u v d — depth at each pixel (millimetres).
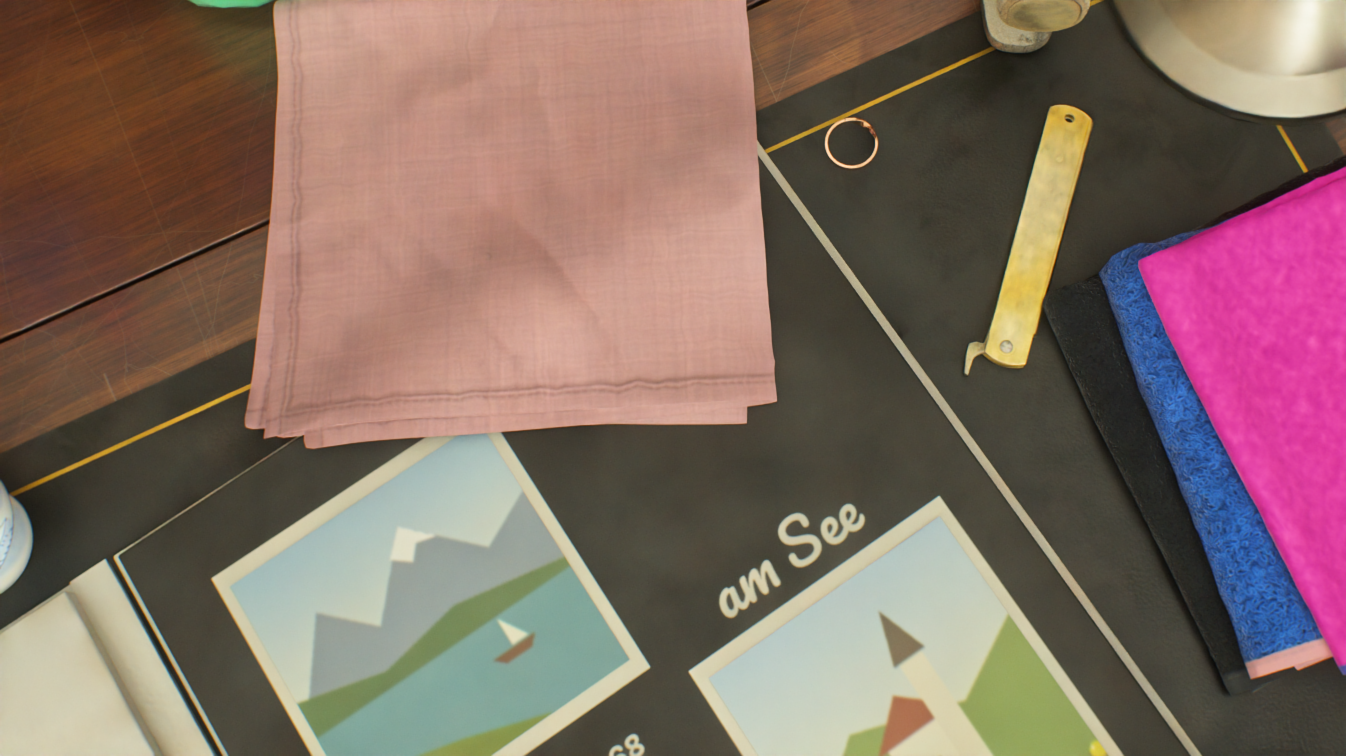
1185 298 592
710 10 665
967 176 652
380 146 659
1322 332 601
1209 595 595
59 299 649
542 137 658
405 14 670
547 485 609
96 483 628
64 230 657
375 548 604
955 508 602
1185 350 590
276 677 593
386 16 669
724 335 618
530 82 664
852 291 626
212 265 651
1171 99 658
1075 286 624
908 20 672
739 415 612
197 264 652
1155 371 603
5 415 637
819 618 592
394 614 597
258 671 593
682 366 615
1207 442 592
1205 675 596
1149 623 602
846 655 589
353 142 659
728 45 664
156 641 610
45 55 679
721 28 665
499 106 662
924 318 636
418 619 596
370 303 638
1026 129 656
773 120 661
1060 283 638
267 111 669
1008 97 660
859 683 586
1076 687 583
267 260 650
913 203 649
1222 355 590
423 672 591
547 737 584
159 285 650
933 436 610
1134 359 610
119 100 672
